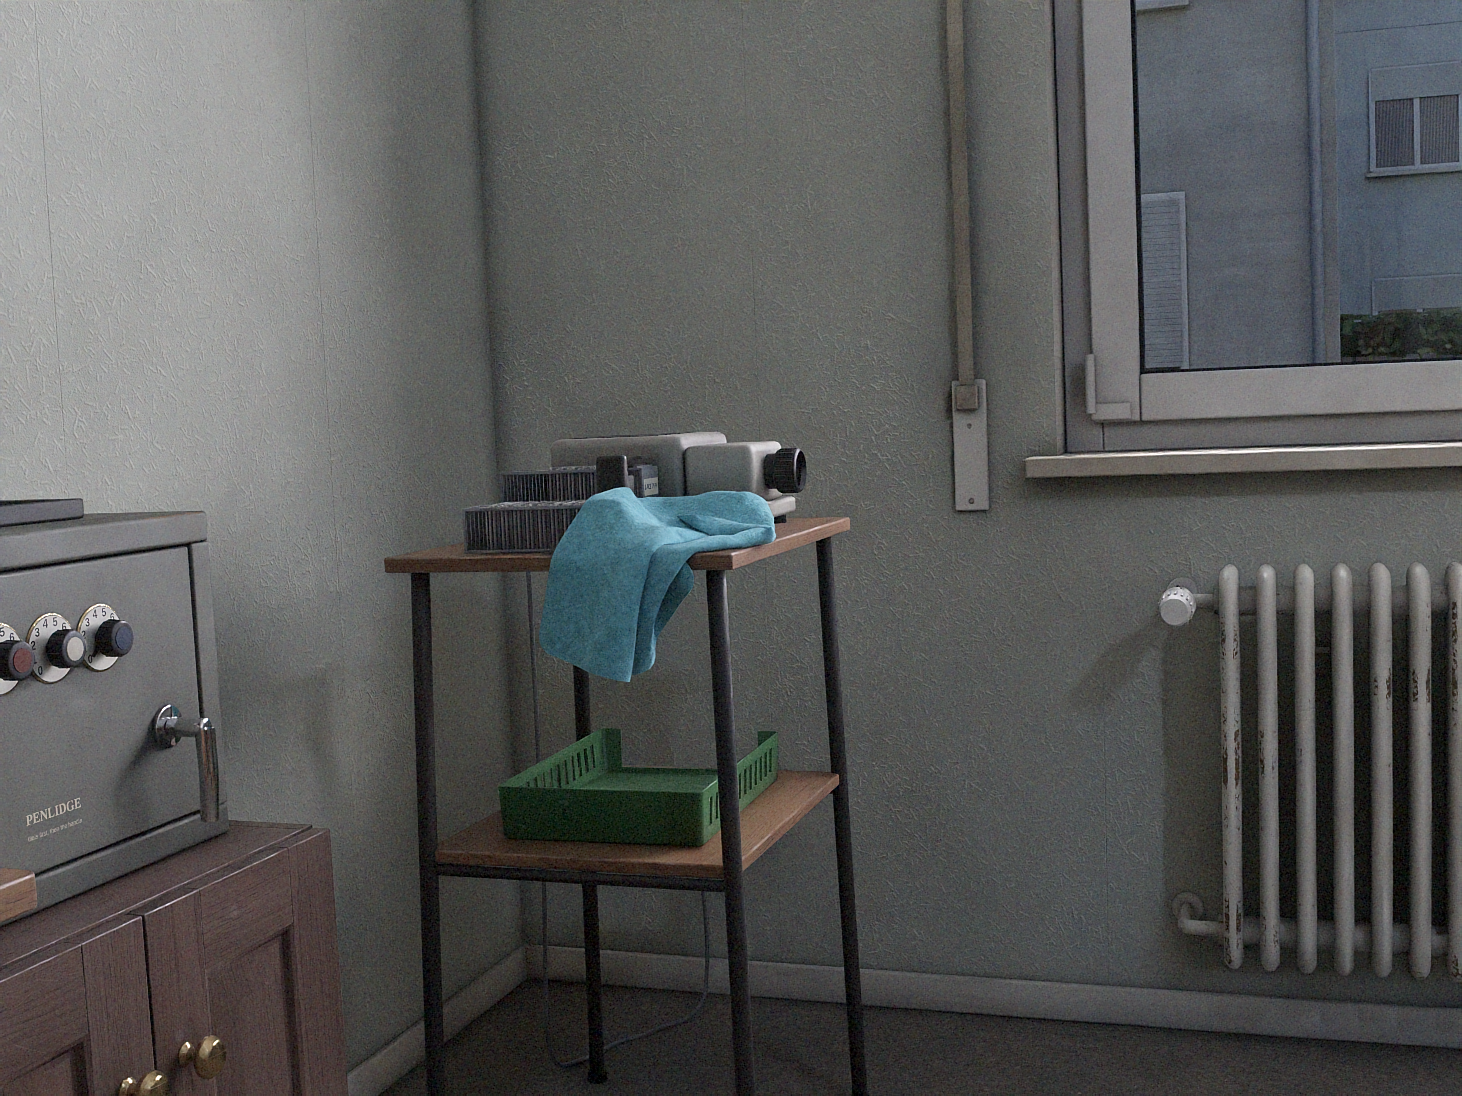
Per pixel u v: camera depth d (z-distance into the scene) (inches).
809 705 103.06
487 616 107.08
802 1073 93.23
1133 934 97.78
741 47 100.46
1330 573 92.23
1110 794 97.45
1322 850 93.78
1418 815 86.39
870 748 102.03
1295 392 94.81
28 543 49.84
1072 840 98.45
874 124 98.25
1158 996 97.17
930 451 99.03
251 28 82.95
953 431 98.04
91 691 52.48
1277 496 92.77
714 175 101.80
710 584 68.73
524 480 80.73
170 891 52.20
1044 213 95.50
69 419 70.07
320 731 88.24
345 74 91.40
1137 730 96.58
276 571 84.57
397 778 95.87
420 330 99.17
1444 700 88.82
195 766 57.50
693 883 70.14
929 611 99.99
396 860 95.61
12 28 66.98
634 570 67.91
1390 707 86.59
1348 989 94.01
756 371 102.12
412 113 98.52
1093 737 97.46
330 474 89.54
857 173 98.87
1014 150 95.71
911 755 101.21
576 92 104.25
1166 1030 96.99
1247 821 95.00
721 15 100.68
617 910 108.78
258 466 83.19
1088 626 96.94
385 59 95.56
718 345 102.77
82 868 51.87
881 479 100.18
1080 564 96.75
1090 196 97.52
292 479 86.06
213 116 79.90
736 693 104.58
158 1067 50.27
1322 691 92.97
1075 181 98.56
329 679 89.16
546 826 74.88
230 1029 54.03
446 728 101.60
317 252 88.56
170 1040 50.84
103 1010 47.95
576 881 71.94
